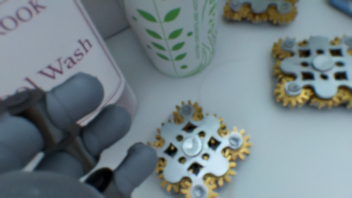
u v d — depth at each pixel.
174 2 0.140
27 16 0.102
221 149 0.161
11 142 0.059
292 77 0.183
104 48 0.146
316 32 0.213
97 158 0.085
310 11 0.225
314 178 0.161
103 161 0.184
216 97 0.197
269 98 0.191
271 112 0.185
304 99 0.176
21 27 0.103
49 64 0.120
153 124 0.193
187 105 0.179
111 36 0.243
